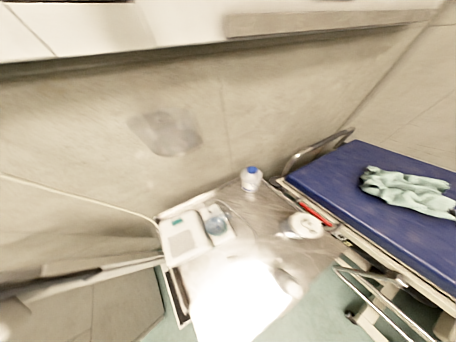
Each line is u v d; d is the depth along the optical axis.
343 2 0.233
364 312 0.675
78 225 0.387
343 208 0.461
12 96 0.161
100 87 0.193
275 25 0.195
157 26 0.150
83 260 0.319
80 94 0.188
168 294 0.846
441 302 0.344
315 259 0.348
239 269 0.344
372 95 0.719
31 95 0.168
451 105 0.554
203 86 0.263
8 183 0.226
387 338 0.671
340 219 0.496
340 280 0.838
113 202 0.386
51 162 0.234
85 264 0.317
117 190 0.359
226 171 0.589
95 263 0.338
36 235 0.340
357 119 0.835
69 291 0.486
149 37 0.153
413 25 0.450
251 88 0.322
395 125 0.719
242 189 0.527
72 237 0.415
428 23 0.486
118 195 0.375
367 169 0.580
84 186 0.301
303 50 0.313
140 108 0.238
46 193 0.271
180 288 0.315
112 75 0.189
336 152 0.675
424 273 0.354
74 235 0.412
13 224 0.286
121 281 0.676
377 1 0.265
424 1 0.330
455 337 0.546
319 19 0.220
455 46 0.479
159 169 0.376
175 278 0.324
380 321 0.711
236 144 0.469
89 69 0.175
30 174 0.232
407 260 0.371
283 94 0.393
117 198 0.382
